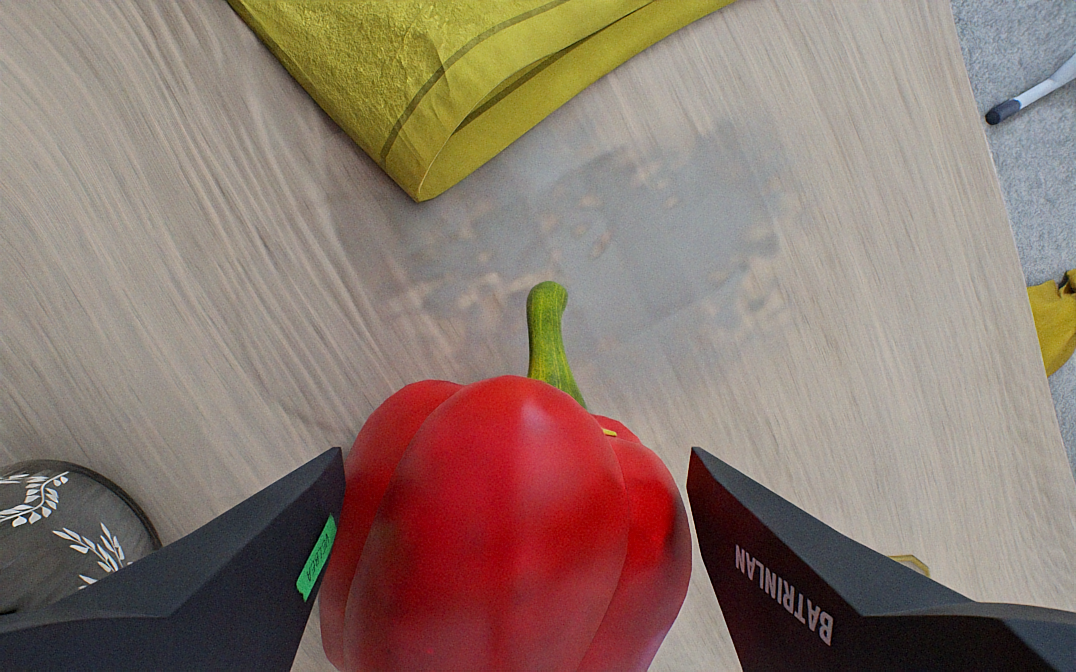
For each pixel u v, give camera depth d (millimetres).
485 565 98
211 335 149
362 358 159
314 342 156
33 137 131
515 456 99
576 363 175
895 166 195
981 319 216
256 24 139
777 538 90
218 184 144
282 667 97
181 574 77
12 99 129
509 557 98
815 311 194
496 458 99
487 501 98
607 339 177
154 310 144
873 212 195
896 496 216
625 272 174
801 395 197
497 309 167
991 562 241
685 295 180
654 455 130
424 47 138
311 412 158
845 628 73
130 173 138
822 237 191
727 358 188
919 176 198
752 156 179
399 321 160
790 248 188
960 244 208
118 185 137
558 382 136
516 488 98
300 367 156
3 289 134
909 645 61
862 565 81
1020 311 223
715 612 202
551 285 153
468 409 105
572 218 168
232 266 148
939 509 225
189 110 139
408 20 138
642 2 160
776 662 90
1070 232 1253
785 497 202
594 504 104
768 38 176
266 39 140
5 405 137
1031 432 235
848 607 73
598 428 112
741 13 172
